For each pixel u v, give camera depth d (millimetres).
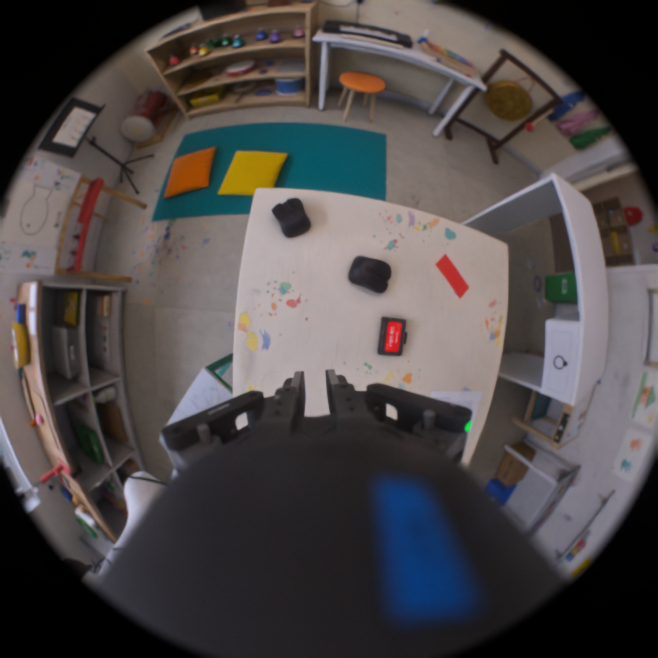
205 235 995
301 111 939
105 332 905
